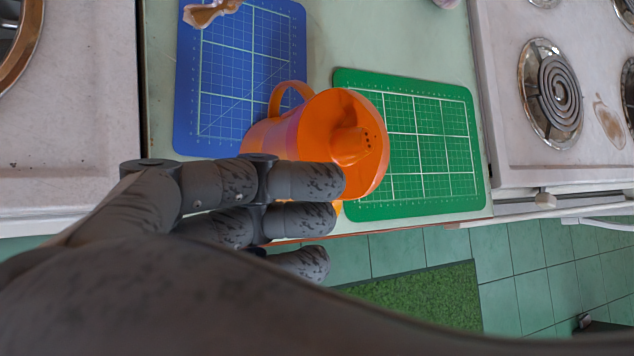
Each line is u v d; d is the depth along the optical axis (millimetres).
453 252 1775
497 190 590
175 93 327
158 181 84
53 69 280
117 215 60
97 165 286
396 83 464
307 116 261
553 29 675
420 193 459
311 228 126
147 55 322
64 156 276
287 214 126
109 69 294
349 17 444
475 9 559
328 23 427
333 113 273
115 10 302
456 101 517
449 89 513
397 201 438
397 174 444
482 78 551
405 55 483
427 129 480
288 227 126
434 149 482
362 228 412
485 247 1896
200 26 343
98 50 296
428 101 488
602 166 691
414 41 495
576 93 655
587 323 2186
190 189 98
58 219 300
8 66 264
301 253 127
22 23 271
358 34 447
